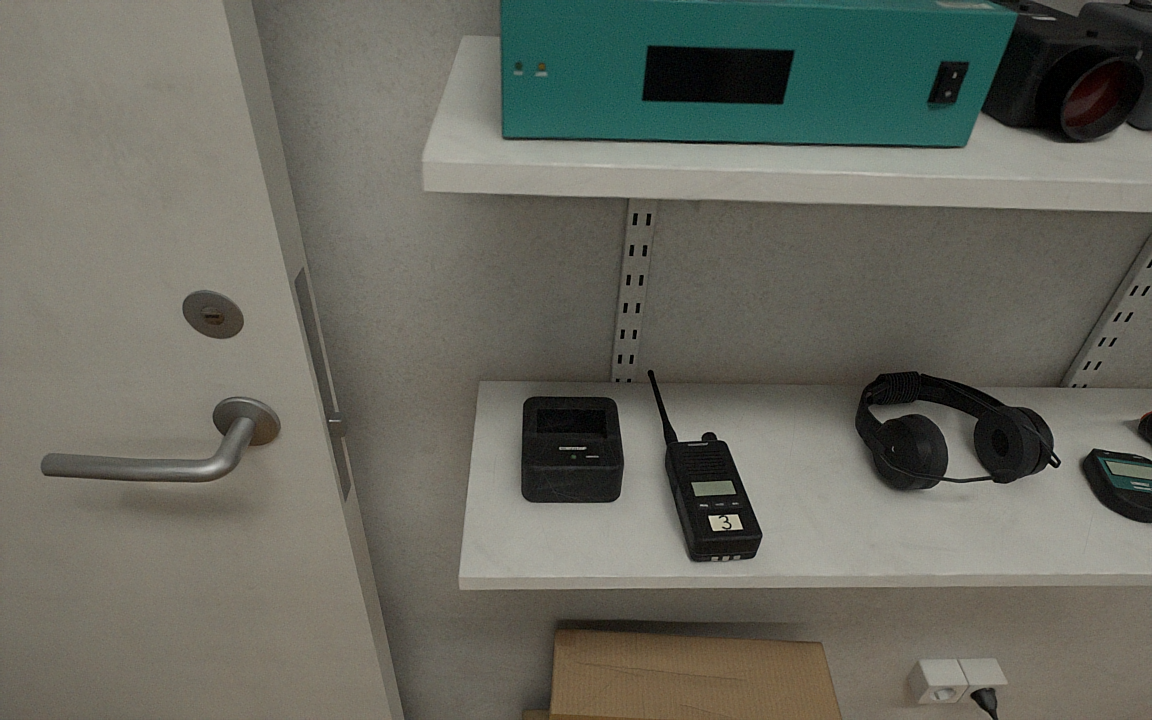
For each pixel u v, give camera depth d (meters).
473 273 0.689
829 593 1.050
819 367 0.780
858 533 0.614
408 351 0.744
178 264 0.495
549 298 0.710
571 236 0.668
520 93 0.358
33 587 0.728
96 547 0.688
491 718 1.246
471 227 0.658
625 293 0.694
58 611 0.754
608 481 0.606
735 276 0.703
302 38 0.552
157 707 0.884
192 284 0.505
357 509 0.708
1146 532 0.630
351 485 0.684
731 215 0.661
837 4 0.346
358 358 0.747
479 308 0.714
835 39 0.353
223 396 0.570
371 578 0.775
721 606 1.060
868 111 0.377
